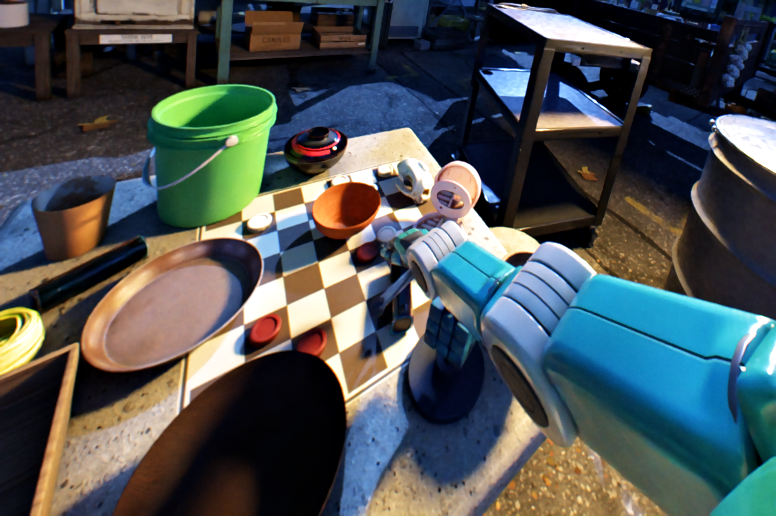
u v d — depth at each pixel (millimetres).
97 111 1847
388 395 411
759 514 53
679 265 1247
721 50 1814
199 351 415
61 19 1957
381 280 545
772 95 2482
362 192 674
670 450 126
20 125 1638
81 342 381
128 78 2219
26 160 1453
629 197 2064
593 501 832
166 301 454
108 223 546
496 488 367
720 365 132
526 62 4480
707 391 128
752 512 54
